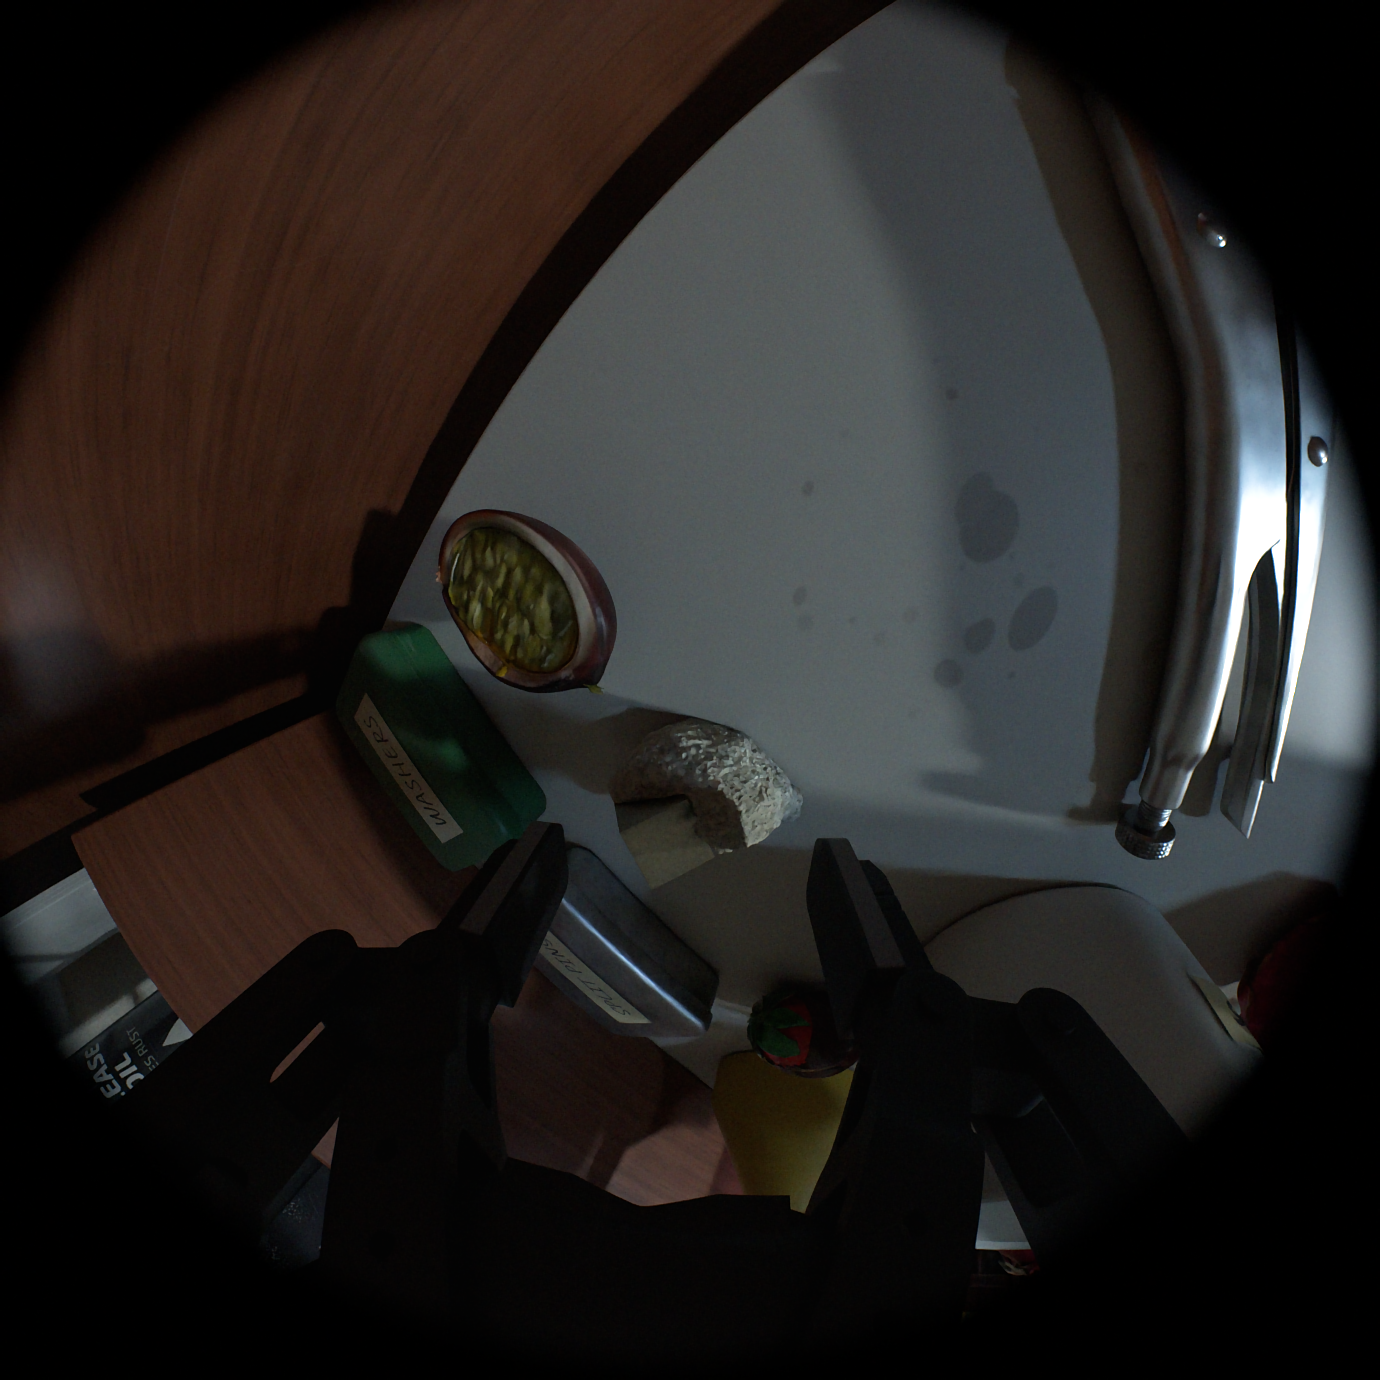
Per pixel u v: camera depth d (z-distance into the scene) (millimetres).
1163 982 53
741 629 115
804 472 94
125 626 89
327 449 113
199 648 128
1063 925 83
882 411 82
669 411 102
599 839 172
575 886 157
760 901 148
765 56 62
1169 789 65
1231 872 68
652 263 88
